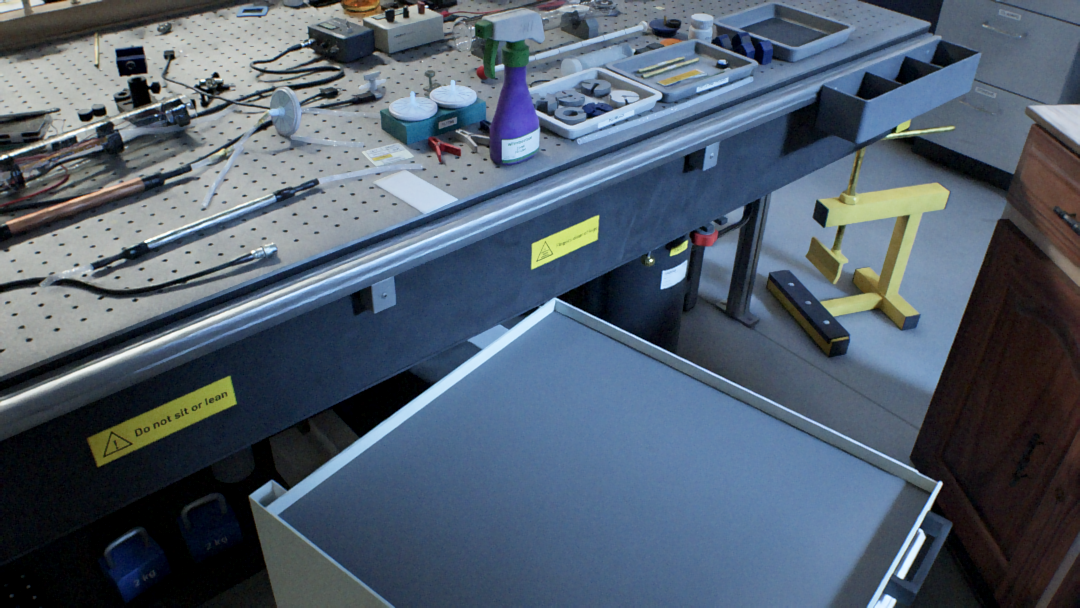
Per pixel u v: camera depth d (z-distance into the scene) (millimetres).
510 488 1119
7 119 1104
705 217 1402
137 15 1511
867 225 2782
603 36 1455
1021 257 1445
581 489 1121
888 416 2070
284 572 1111
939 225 2795
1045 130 1391
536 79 1332
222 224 975
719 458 1170
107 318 833
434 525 1068
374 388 1708
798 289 2387
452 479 1129
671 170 1283
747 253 2244
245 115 1207
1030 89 2735
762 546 1053
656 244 1346
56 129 1114
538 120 1109
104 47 1410
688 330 2321
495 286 1146
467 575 1011
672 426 1217
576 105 1244
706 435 1204
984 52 2803
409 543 1045
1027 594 1466
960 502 1657
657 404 1252
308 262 931
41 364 783
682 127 1236
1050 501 1400
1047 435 1405
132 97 1181
